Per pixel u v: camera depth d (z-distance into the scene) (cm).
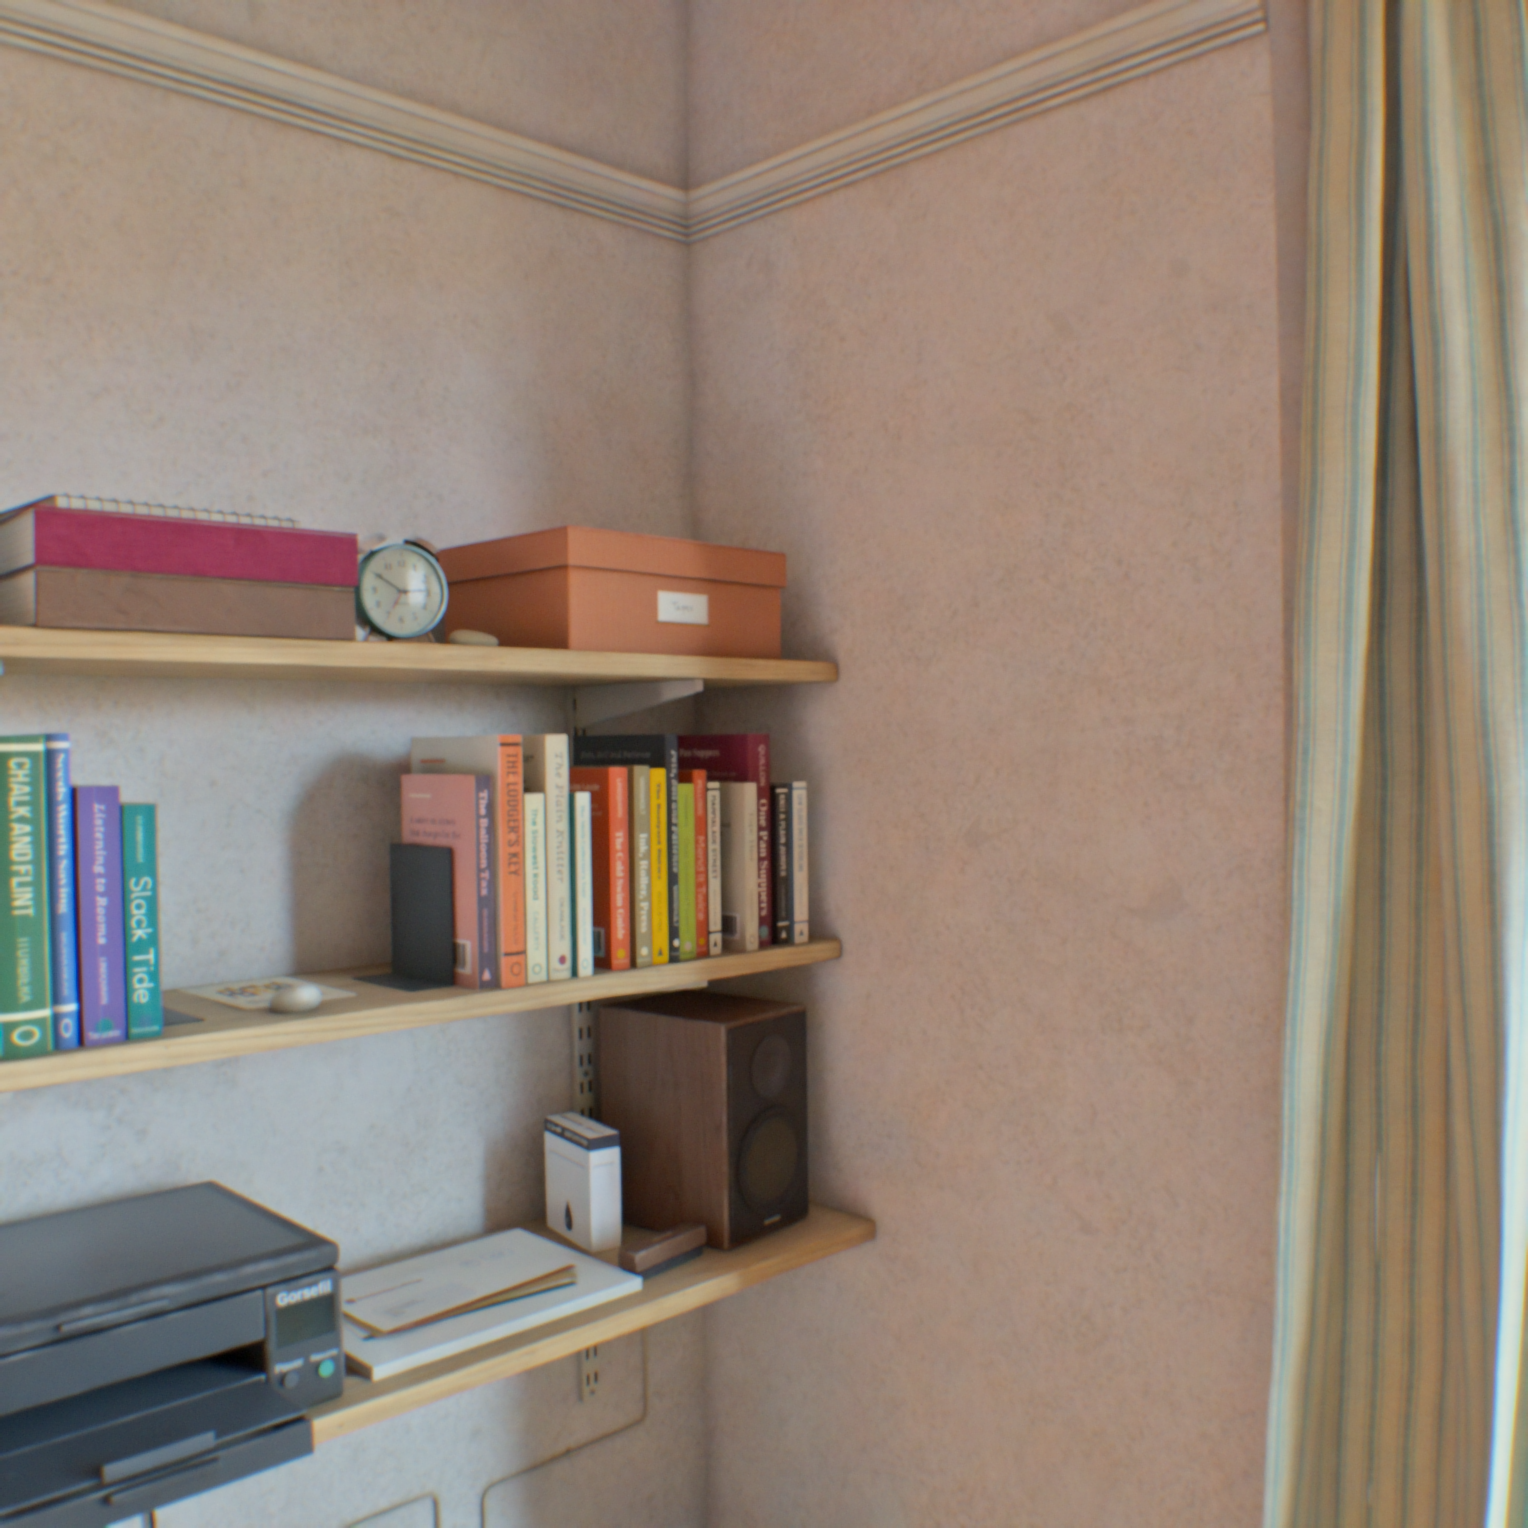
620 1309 136.4
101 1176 130.4
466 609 149.8
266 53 138.2
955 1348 154.3
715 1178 152.3
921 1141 157.2
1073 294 141.0
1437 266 113.8
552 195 165.0
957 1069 153.5
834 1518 167.6
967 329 150.4
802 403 167.6
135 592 107.8
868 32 159.0
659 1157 157.4
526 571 142.7
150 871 111.0
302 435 144.4
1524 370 112.7
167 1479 97.2
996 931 149.5
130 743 132.4
